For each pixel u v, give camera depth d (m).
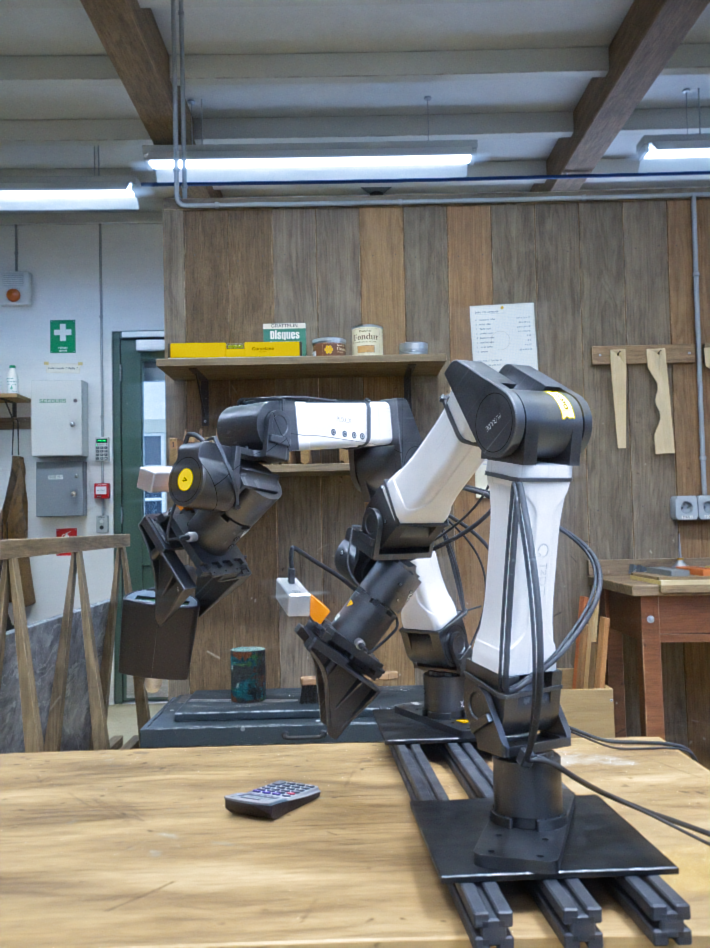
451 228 2.942
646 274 2.938
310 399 1.138
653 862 0.750
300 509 2.891
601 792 0.814
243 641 2.868
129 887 0.812
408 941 0.698
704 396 2.918
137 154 4.763
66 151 4.715
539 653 0.695
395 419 1.158
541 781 0.803
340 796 1.062
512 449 0.793
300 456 2.900
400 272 2.933
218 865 0.858
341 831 0.943
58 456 5.231
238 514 0.990
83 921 0.746
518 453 0.795
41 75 3.767
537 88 4.136
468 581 2.882
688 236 2.945
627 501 2.899
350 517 2.891
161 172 4.261
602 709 2.478
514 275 2.935
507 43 3.745
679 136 4.134
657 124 4.365
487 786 0.987
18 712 2.598
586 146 4.302
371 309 2.926
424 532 1.012
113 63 3.454
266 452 0.976
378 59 3.780
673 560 2.850
